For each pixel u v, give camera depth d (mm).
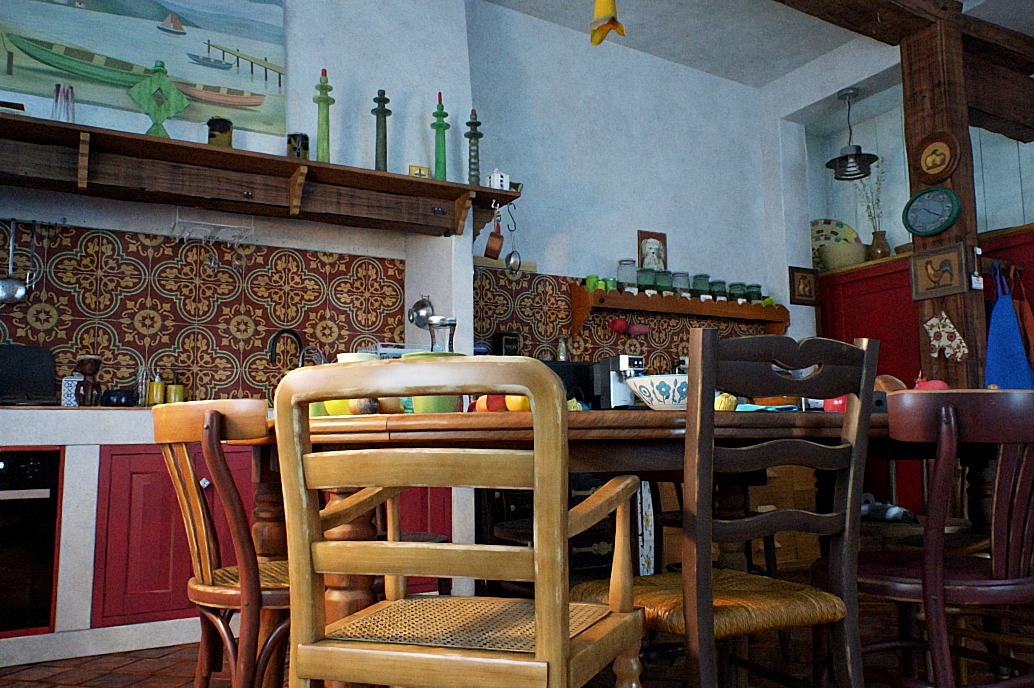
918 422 1466
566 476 1017
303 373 1104
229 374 3831
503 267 4575
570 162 4893
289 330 3812
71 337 3544
